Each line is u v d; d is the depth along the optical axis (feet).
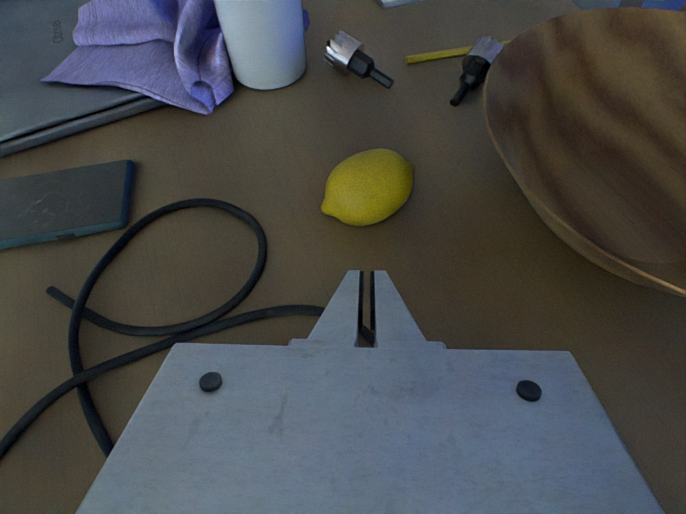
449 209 1.096
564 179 1.113
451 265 1.005
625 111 1.159
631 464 0.287
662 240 1.000
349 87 1.382
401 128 1.267
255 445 0.312
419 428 0.320
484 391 0.350
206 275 1.012
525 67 1.057
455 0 1.662
